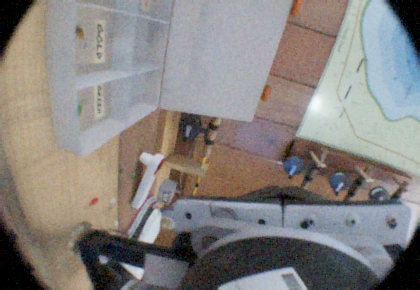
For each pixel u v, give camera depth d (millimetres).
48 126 170
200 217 77
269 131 618
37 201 176
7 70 114
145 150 436
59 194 208
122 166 349
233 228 54
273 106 586
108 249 82
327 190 659
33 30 124
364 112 536
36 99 149
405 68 463
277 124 604
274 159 652
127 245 80
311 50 507
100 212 313
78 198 245
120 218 405
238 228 54
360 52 479
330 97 541
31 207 169
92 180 268
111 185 327
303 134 597
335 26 471
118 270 277
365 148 575
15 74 122
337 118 559
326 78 523
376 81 497
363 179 551
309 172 581
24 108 140
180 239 74
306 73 533
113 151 303
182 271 63
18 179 149
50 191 192
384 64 475
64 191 215
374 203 61
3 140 128
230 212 69
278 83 558
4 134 127
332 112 555
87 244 80
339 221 60
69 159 211
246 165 680
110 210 348
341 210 59
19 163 147
